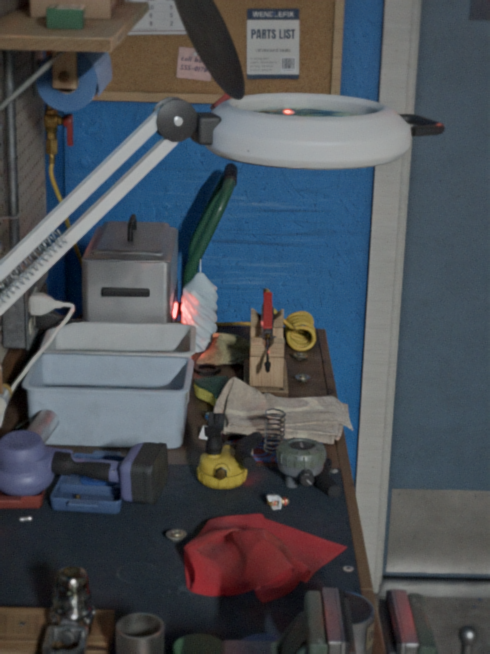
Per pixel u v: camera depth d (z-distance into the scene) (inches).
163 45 114.64
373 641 60.19
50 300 83.33
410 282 125.27
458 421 130.02
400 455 131.25
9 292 43.02
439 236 123.77
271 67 115.17
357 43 114.92
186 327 91.50
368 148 42.15
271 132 41.91
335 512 72.60
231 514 72.02
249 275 121.94
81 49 70.06
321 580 65.23
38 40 69.90
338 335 123.89
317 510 72.78
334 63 114.88
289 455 74.27
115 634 59.92
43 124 98.96
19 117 88.18
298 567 64.32
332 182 119.02
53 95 83.67
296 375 92.84
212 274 121.91
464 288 125.46
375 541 130.35
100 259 91.33
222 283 122.20
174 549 67.94
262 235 120.67
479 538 134.26
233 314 123.21
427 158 121.30
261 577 64.13
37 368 82.88
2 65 81.46
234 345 96.42
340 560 67.28
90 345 91.77
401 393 129.04
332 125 41.95
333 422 84.49
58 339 91.39
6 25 75.44
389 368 124.90
